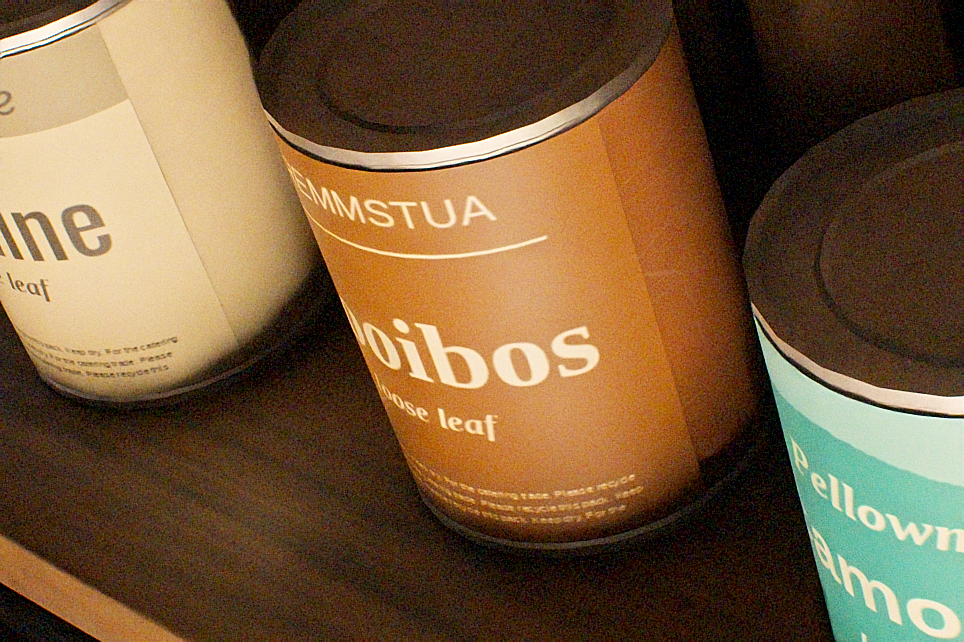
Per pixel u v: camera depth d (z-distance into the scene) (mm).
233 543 558
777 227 416
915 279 396
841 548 414
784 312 397
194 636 537
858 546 407
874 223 410
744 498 529
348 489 564
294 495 567
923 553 395
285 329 609
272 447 582
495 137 452
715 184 506
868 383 373
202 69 563
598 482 512
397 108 475
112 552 566
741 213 610
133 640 564
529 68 475
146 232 571
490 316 481
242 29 586
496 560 533
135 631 558
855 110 590
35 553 574
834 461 395
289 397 596
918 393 368
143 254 574
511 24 489
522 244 469
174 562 558
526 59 477
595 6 487
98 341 592
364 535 550
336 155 463
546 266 473
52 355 605
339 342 609
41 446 605
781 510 523
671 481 518
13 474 599
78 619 584
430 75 481
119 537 570
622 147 467
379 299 490
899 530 394
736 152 631
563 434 502
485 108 467
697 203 493
